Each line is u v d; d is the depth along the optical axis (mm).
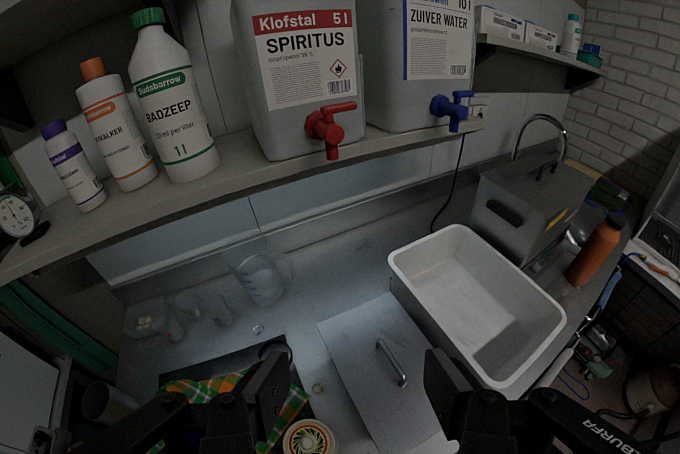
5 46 115
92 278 481
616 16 544
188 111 261
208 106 427
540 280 534
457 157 832
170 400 52
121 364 422
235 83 425
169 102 238
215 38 358
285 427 346
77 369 595
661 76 482
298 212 674
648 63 515
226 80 414
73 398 661
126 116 261
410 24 268
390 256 498
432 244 546
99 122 232
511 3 533
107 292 524
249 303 577
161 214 273
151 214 266
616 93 731
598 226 416
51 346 491
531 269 512
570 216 472
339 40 251
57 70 237
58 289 435
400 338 396
